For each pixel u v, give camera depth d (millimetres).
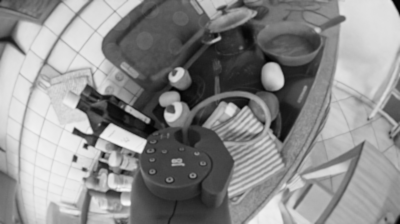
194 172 68
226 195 67
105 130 256
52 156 368
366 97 498
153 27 437
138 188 67
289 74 278
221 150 90
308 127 210
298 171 311
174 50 525
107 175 333
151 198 61
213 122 322
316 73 234
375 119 419
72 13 228
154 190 62
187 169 71
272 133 246
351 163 152
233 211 216
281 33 338
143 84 500
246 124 254
